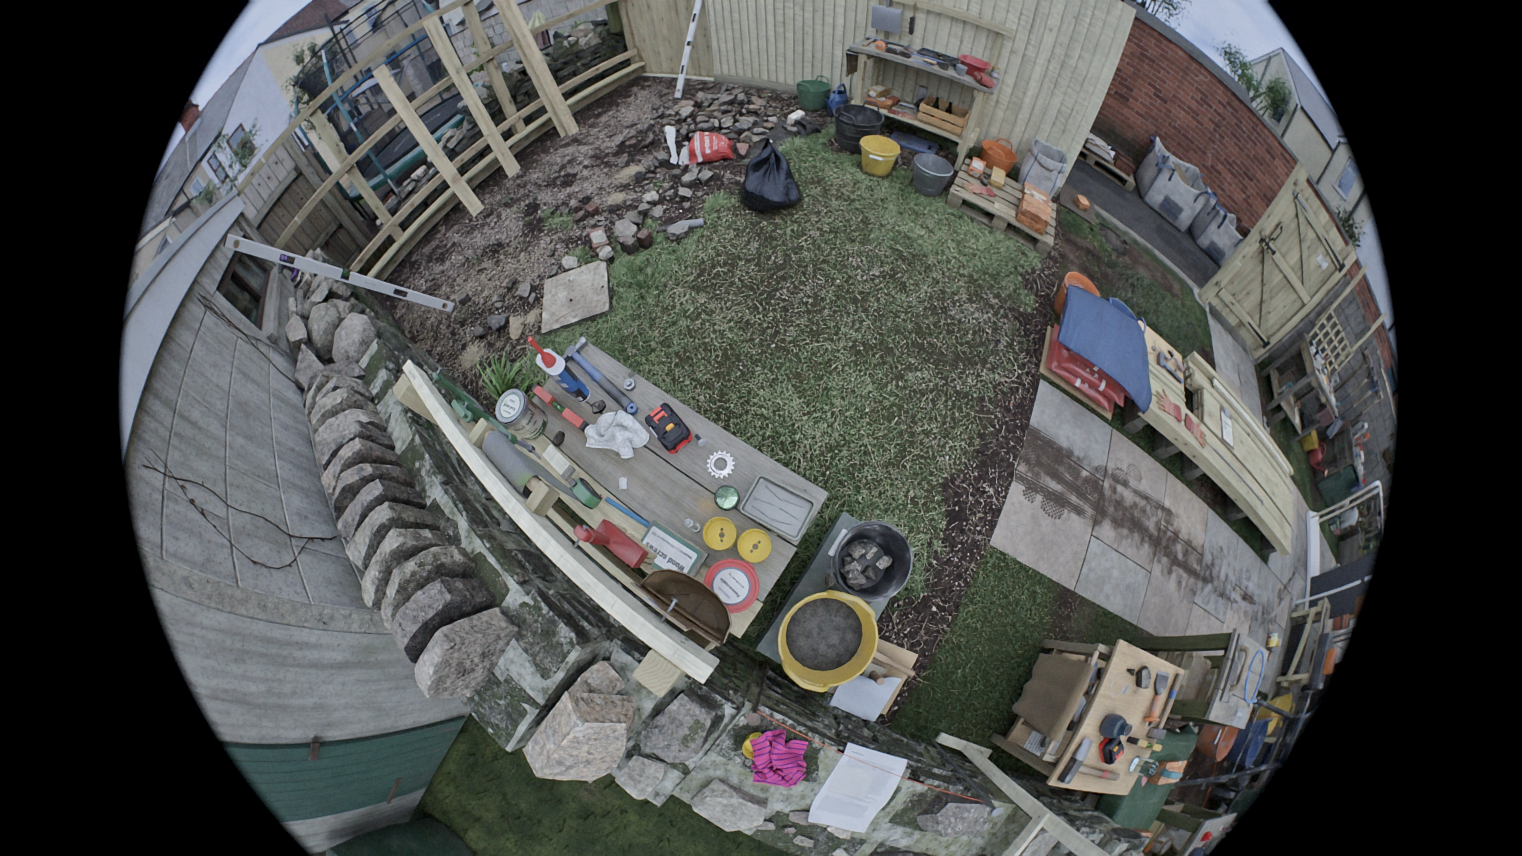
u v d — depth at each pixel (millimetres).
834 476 1611
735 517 907
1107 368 1361
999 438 1626
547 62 2864
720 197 2358
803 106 2972
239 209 695
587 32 3047
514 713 574
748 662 1235
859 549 1191
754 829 678
